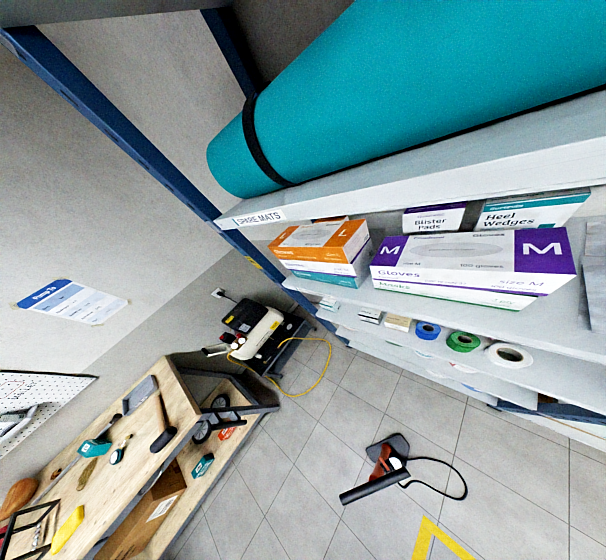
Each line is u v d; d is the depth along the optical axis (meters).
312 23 0.307
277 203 0.271
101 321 0.910
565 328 0.258
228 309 1.443
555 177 0.108
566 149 0.097
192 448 1.226
